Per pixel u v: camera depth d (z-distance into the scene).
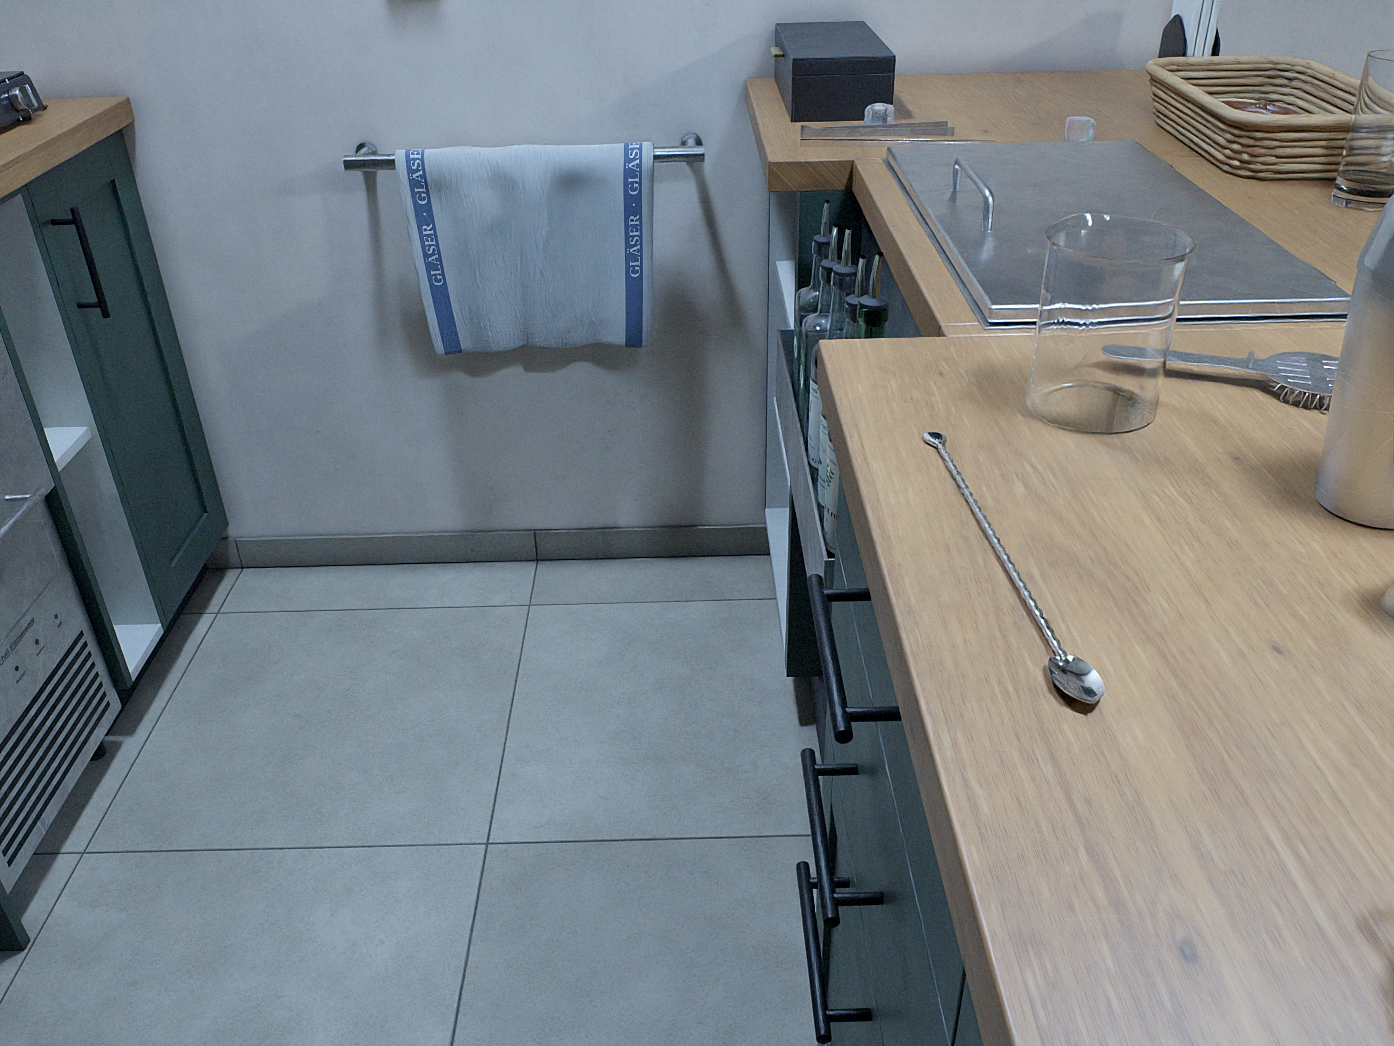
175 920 1.589
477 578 2.289
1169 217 1.134
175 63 1.835
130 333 1.913
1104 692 0.552
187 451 2.120
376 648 2.103
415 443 2.202
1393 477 0.658
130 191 1.908
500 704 1.964
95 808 1.774
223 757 1.866
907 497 0.722
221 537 2.307
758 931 1.555
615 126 1.898
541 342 2.002
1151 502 0.711
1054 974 0.426
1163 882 0.461
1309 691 0.558
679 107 1.883
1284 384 0.818
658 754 1.851
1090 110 1.617
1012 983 0.423
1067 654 0.577
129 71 1.840
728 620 2.153
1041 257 1.041
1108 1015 0.411
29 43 1.815
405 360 2.111
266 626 2.167
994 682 0.569
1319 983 0.420
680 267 2.026
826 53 1.565
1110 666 0.577
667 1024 1.438
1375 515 0.675
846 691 0.972
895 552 0.670
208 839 1.715
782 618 1.957
